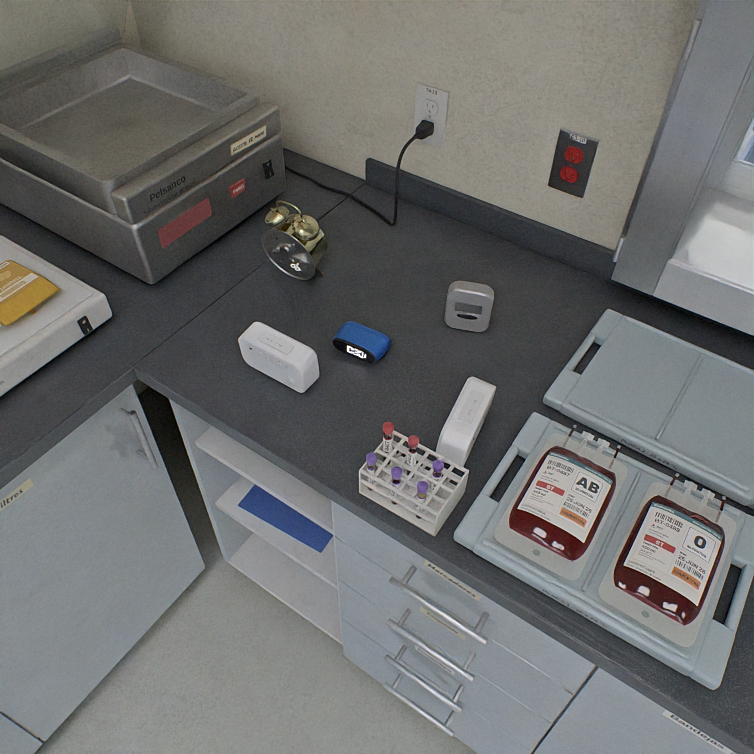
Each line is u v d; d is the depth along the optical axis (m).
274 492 1.293
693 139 0.960
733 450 1.017
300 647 1.724
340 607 1.386
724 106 0.910
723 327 1.230
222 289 1.282
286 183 1.523
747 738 0.777
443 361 1.165
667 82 1.044
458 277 1.313
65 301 1.153
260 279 1.302
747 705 0.801
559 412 1.093
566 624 0.863
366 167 1.491
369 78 1.361
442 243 1.384
